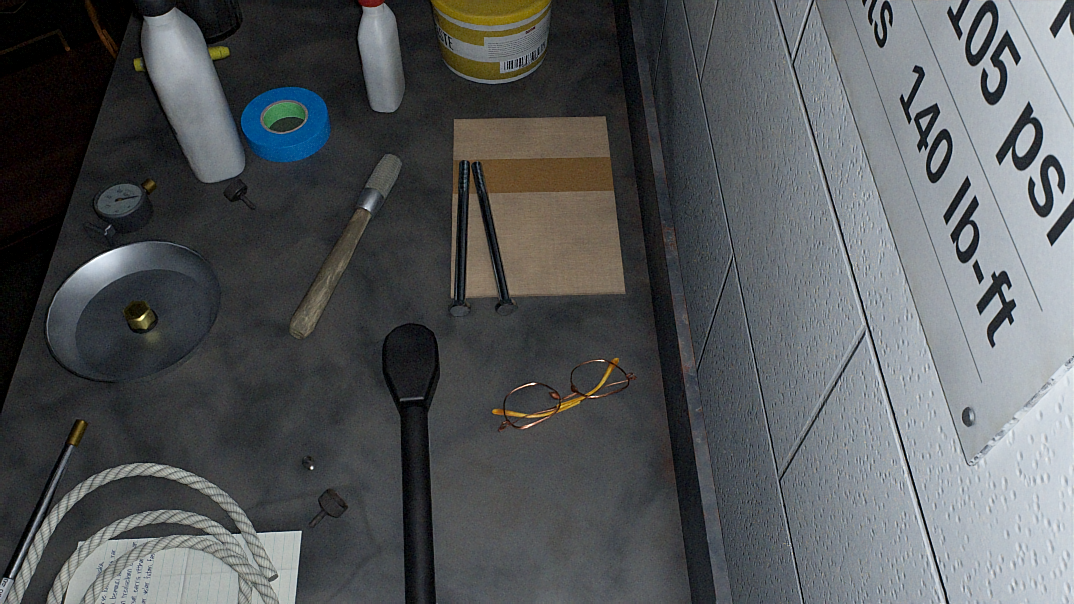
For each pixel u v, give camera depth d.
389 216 0.929
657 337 0.847
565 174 0.960
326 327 0.853
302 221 0.924
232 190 0.917
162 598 0.709
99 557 0.727
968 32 0.360
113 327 0.843
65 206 1.898
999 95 0.339
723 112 0.785
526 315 0.863
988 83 0.346
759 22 0.668
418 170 0.965
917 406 0.423
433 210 0.934
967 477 0.378
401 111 1.014
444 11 0.968
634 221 0.930
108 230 0.893
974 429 0.364
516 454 0.783
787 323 0.619
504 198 0.940
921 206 0.405
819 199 0.549
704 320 0.884
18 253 1.832
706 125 0.853
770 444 0.667
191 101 0.857
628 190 0.953
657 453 0.785
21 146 1.991
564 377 0.826
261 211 0.931
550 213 0.930
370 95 0.993
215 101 0.873
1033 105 0.317
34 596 0.710
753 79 0.688
